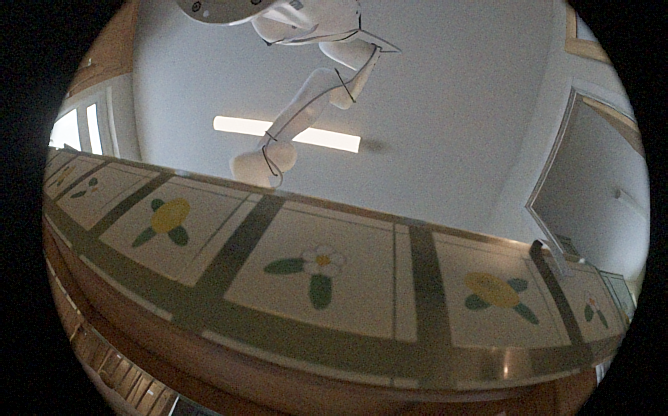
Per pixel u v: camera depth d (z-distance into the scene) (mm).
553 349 116
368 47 547
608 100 649
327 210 167
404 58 1472
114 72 1257
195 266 109
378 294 113
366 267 128
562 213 1843
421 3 1229
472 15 1197
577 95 970
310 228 148
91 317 583
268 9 121
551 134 1223
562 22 874
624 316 95
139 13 1291
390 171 1955
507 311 110
